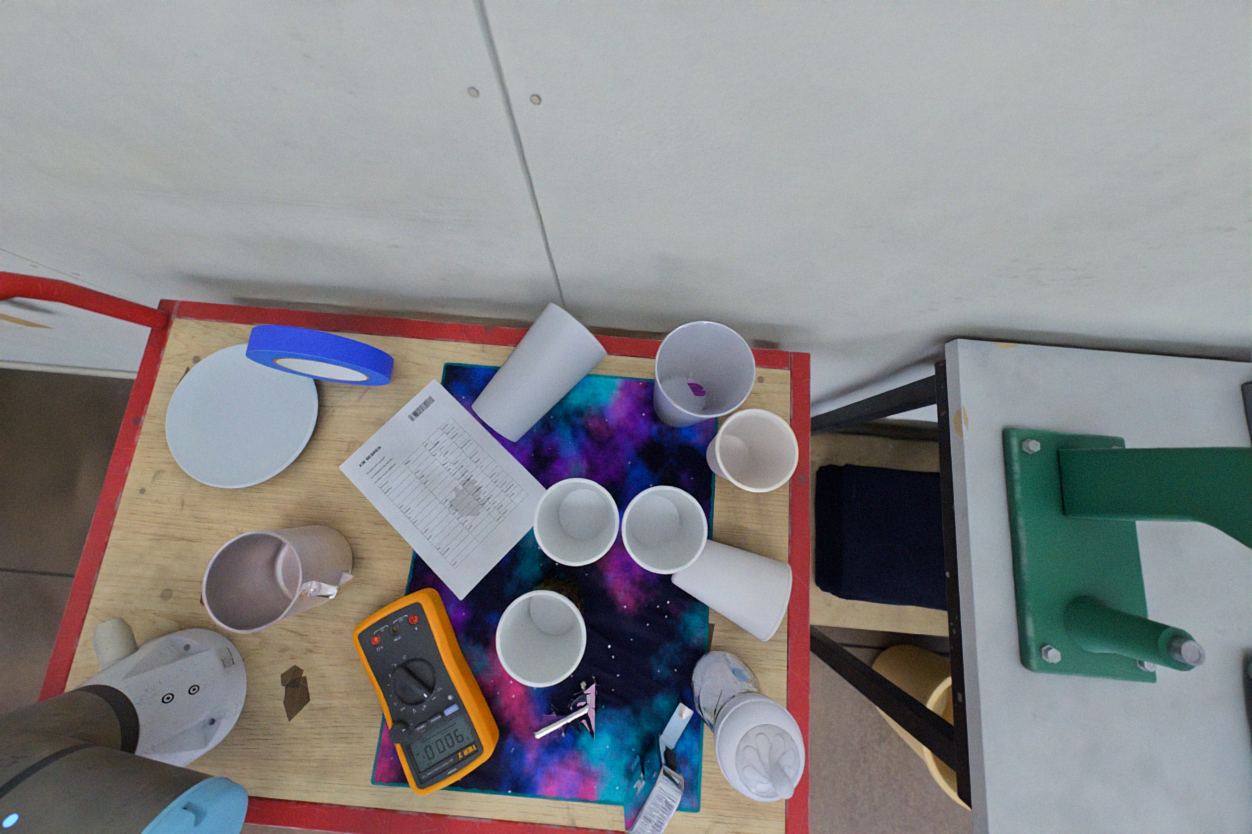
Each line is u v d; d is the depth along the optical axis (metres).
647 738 0.416
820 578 0.946
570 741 0.415
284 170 0.308
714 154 0.259
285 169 0.306
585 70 0.214
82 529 1.197
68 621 0.432
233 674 0.413
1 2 0.205
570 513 0.449
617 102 0.230
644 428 0.472
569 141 0.259
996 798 0.374
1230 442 0.433
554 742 0.415
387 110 0.248
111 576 0.441
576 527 0.446
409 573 0.443
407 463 0.464
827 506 0.941
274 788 0.407
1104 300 0.387
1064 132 0.225
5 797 0.251
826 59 0.198
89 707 0.326
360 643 0.396
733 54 0.200
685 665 0.428
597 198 0.308
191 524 0.451
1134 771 0.378
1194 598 0.405
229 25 0.207
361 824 0.401
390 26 0.200
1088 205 0.274
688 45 0.197
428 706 0.387
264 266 0.466
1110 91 0.202
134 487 0.458
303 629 0.433
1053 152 0.237
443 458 0.464
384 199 0.331
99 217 0.394
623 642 0.432
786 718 0.312
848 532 0.879
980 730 0.385
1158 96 0.202
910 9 0.176
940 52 0.191
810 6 0.178
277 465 0.450
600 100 0.230
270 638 0.431
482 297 0.498
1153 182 0.252
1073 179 0.255
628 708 0.421
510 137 0.260
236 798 0.292
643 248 0.368
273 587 0.432
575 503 0.451
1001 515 0.418
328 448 0.467
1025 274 0.357
